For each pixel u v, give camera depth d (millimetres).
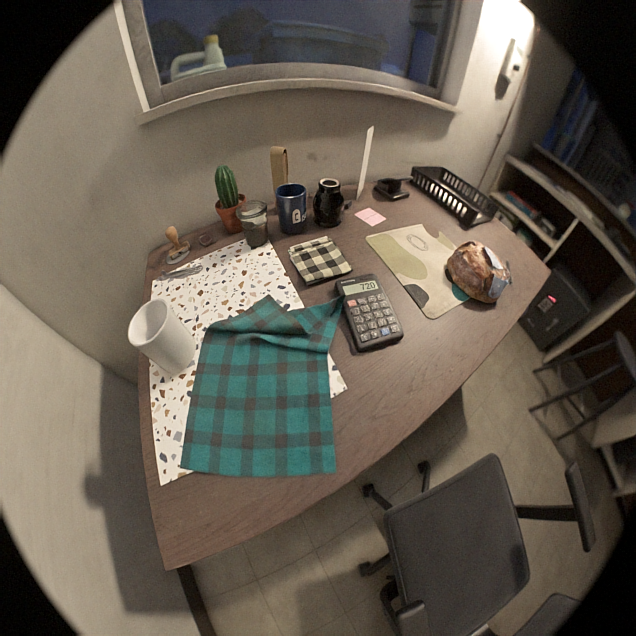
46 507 210
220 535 206
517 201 1055
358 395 307
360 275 436
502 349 1197
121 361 685
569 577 397
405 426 283
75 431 403
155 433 261
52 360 383
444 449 900
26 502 162
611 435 625
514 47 333
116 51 147
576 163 1776
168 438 260
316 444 270
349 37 435
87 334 512
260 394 301
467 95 533
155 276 437
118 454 560
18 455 187
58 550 185
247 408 290
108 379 646
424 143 669
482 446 891
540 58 372
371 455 264
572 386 1023
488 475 453
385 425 285
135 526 478
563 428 875
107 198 333
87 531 296
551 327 1058
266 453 262
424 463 833
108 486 450
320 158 568
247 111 382
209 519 214
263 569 647
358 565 655
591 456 731
